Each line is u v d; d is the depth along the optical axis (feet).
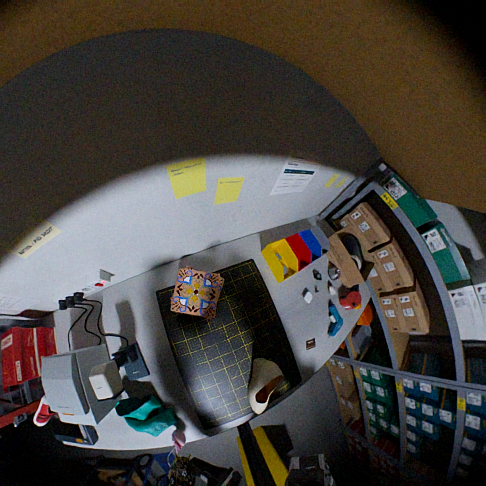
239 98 0.277
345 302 1.243
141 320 1.271
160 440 0.681
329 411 2.181
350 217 1.667
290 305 1.367
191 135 0.406
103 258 0.911
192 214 0.953
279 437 2.042
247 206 1.114
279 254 1.567
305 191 1.146
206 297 1.197
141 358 1.072
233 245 1.680
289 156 0.638
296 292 1.433
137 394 0.918
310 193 1.219
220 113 0.335
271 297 1.394
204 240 1.431
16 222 0.242
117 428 0.676
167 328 1.241
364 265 1.408
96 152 0.295
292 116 0.356
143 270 1.465
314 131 0.437
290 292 1.433
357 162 0.738
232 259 1.596
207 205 0.921
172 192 0.686
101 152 0.307
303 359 1.088
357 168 0.852
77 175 0.322
